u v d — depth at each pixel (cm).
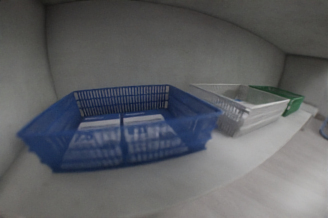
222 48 56.2
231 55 60.2
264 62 72.9
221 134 31.0
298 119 38.6
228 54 59.2
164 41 46.3
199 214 28.6
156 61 49.8
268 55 71.0
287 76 84.3
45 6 21.5
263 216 21.9
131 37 41.5
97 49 39.5
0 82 13.4
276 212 21.4
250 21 40.2
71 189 13.3
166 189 15.8
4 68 14.1
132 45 43.3
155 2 35.4
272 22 33.2
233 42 56.2
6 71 14.8
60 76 38.9
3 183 8.6
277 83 95.0
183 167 20.4
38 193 10.4
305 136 64.4
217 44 54.1
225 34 52.3
